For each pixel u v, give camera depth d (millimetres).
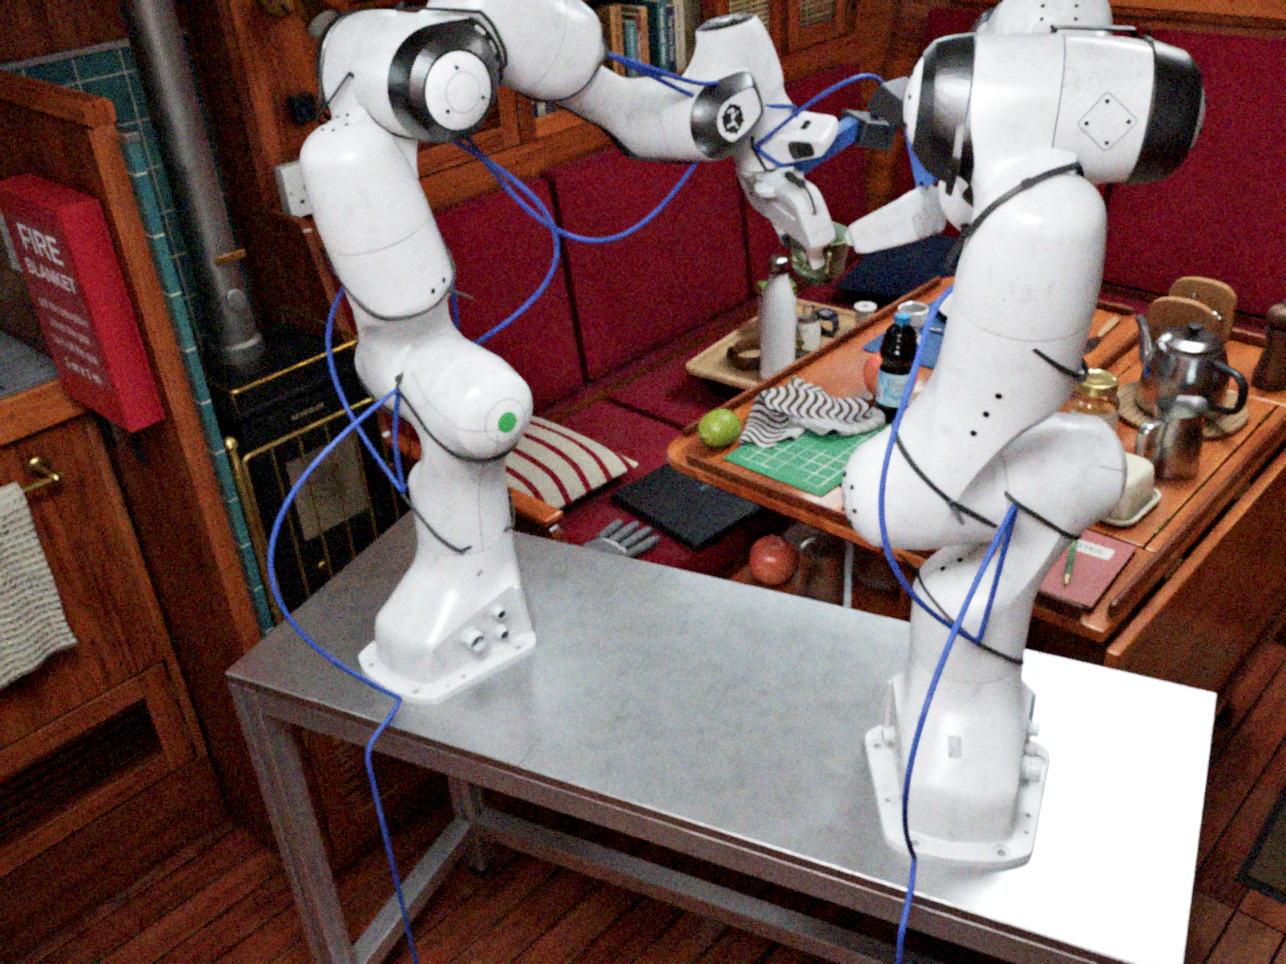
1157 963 1049
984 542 1139
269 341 1913
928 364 2007
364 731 1390
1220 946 1895
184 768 2122
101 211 1470
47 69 1816
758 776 1260
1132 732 1285
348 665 1451
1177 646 1594
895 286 2864
